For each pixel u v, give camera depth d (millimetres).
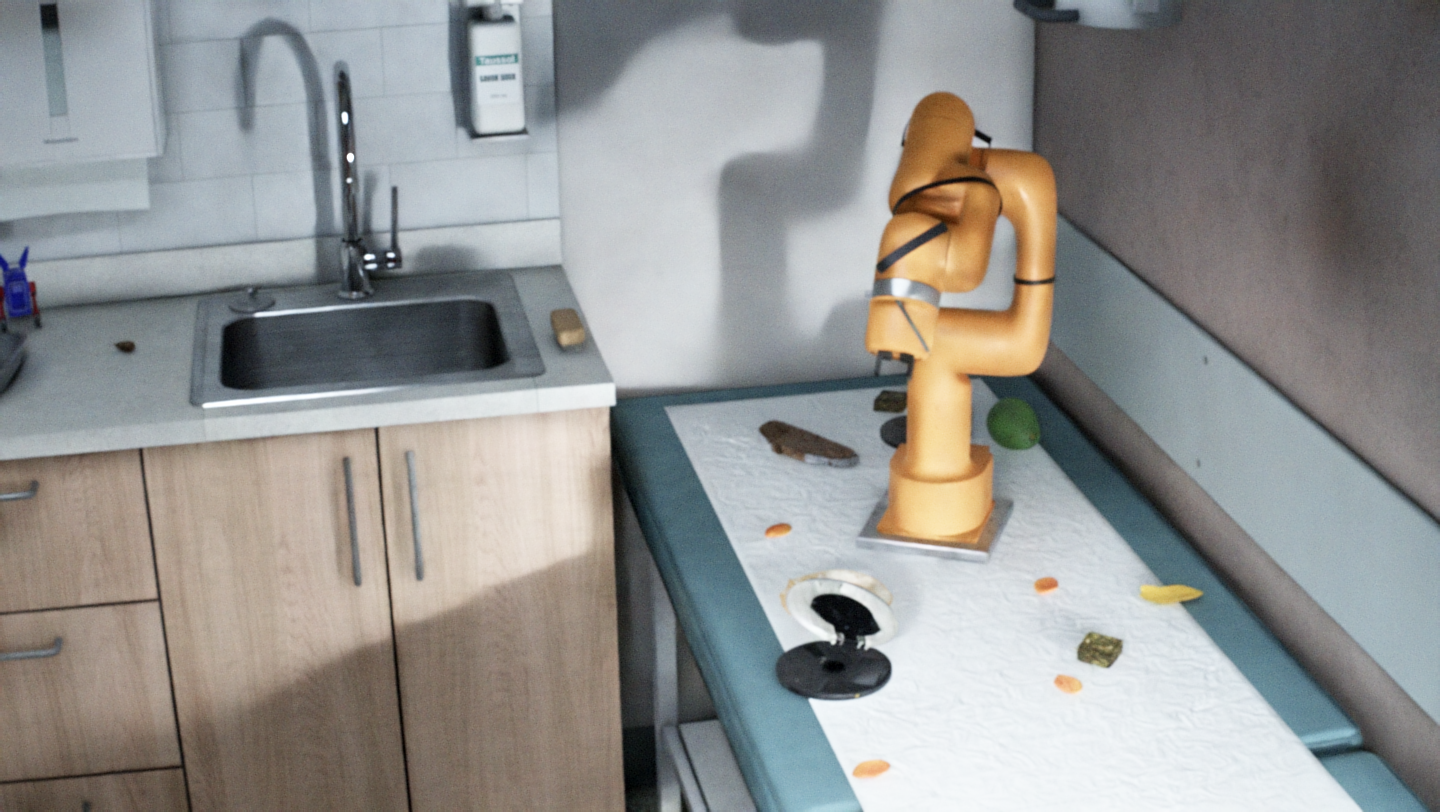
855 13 3112
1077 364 3099
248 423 2597
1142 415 2863
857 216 3225
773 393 3190
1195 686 2326
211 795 2790
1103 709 2285
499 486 2719
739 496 2838
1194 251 2668
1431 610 2105
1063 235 3109
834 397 3170
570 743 2871
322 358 2984
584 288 3176
